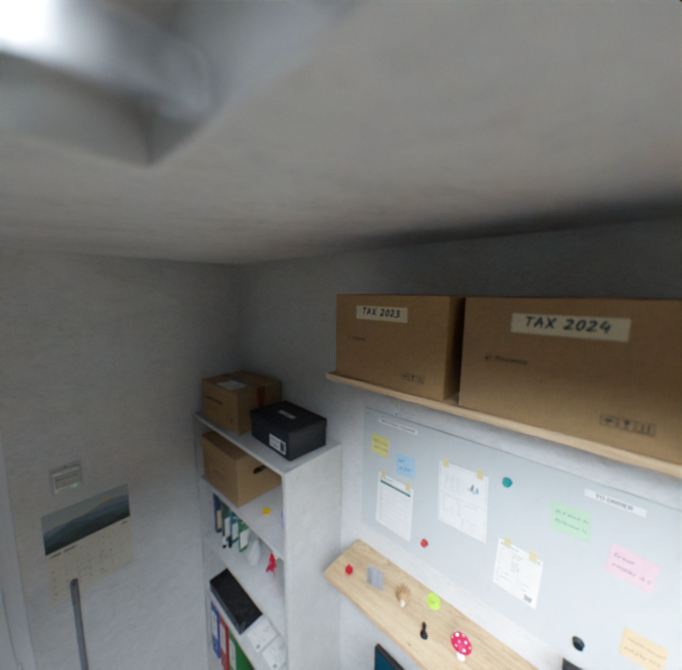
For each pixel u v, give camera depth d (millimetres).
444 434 975
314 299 1341
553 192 459
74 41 112
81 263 1250
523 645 894
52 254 1185
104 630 1464
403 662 1209
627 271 662
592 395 514
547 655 854
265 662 1445
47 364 1209
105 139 186
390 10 164
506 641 926
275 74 113
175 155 180
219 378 1569
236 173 389
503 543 884
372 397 1176
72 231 779
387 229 743
